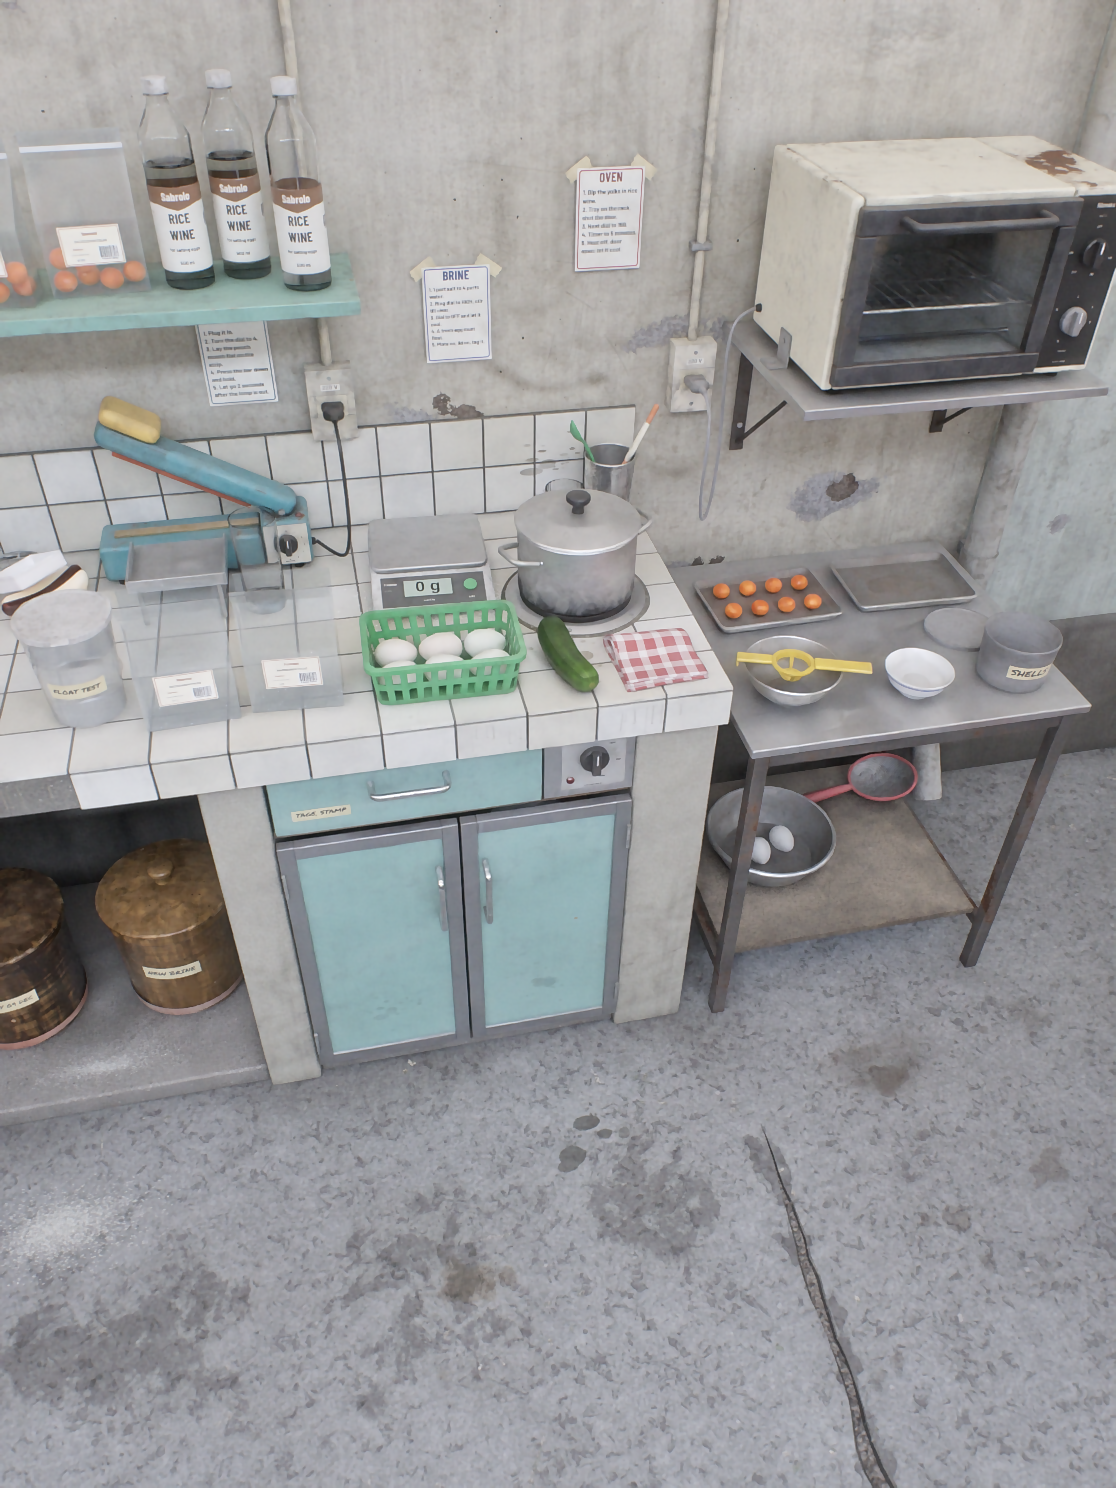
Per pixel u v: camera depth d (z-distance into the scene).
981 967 2.283
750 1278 1.798
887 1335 1.735
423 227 1.686
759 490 2.111
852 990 2.234
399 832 1.705
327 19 1.495
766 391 1.984
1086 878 2.476
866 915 2.199
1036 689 1.863
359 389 1.821
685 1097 2.045
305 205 1.479
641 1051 2.117
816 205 1.569
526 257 1.747
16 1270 1.787
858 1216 1.879
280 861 1.687
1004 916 2.388
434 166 1.636
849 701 1.835
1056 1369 1.702
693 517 2.116
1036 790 1.967
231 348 1.731
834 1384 1.681
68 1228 1.840
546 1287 1.782
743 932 2.161
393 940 1.863
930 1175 1.938
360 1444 1.609
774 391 1.987
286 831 1.659
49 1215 1.857
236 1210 1.869
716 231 1.786
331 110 1.563
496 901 1.857
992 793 2.682
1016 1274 1.810
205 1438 1.611
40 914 1.961
